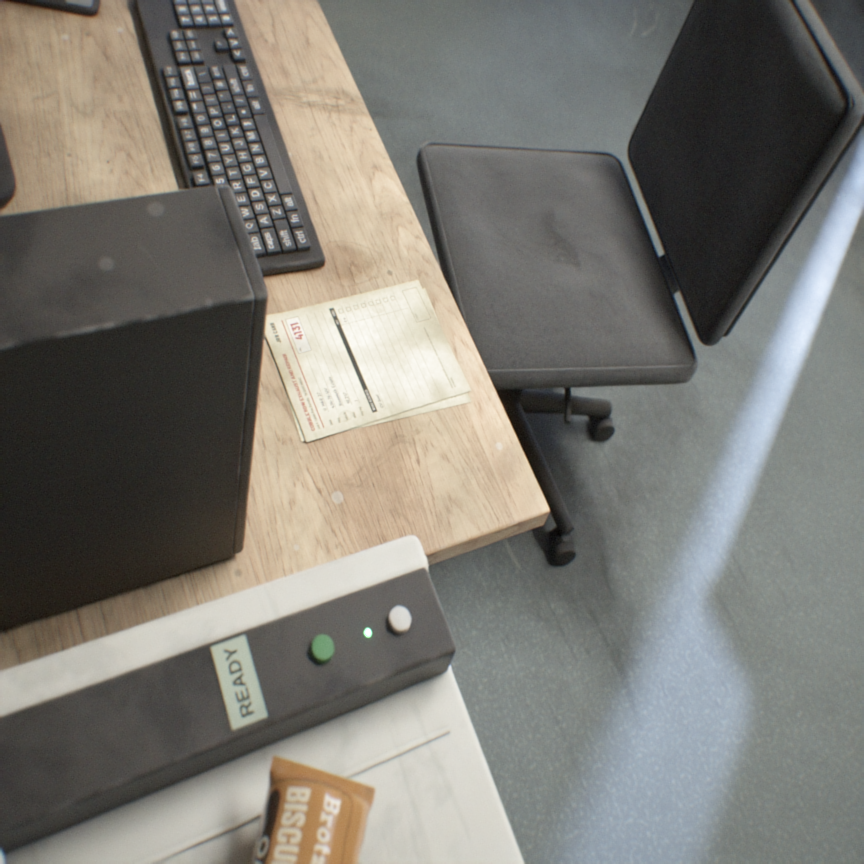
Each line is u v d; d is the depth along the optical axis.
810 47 1.389
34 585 0.795
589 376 1.561
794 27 1.416
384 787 0.639
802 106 1.395
